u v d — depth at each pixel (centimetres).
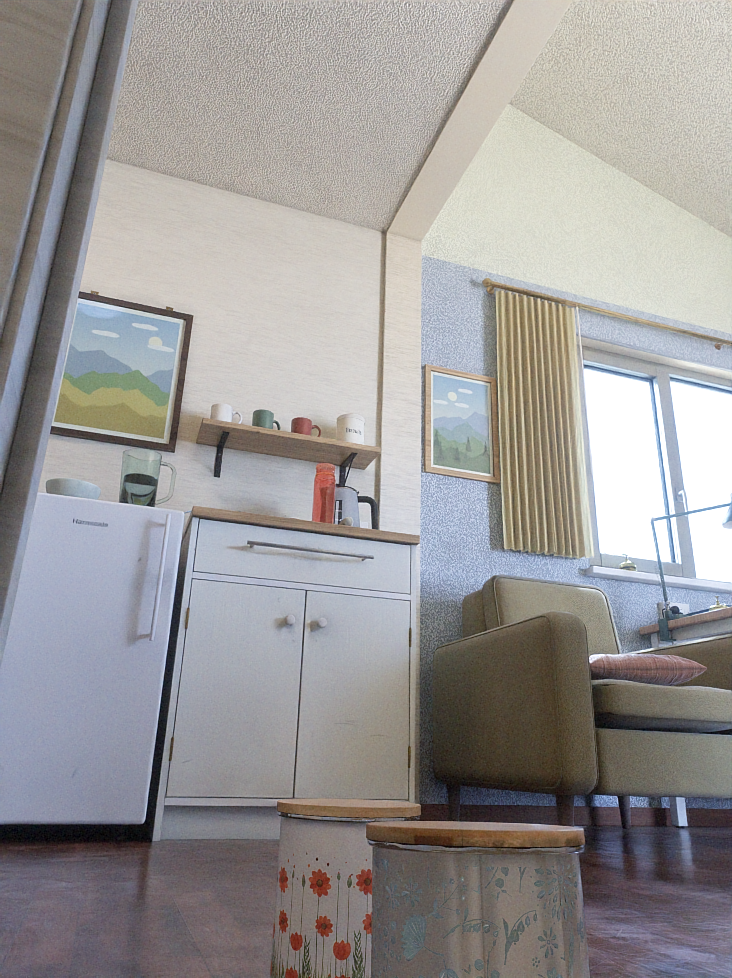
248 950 79.7
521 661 202.8
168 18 238.1
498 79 254.0
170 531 199.0
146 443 259.0
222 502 262.8
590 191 387.5
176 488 259.0
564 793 182.4
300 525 214.3
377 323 312.5
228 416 261.5
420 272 327.1
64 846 162.6
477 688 224.9
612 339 355.9
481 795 258.1
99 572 189.3
